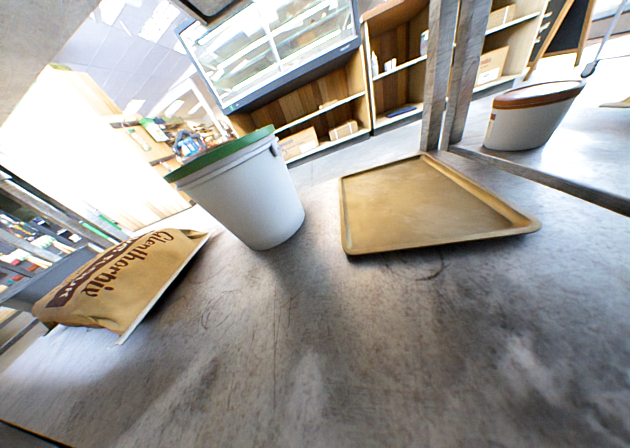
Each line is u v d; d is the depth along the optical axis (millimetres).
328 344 184
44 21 270
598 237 161
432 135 434
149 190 1992
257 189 278
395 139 1294
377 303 199
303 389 160
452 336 150
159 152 1929
